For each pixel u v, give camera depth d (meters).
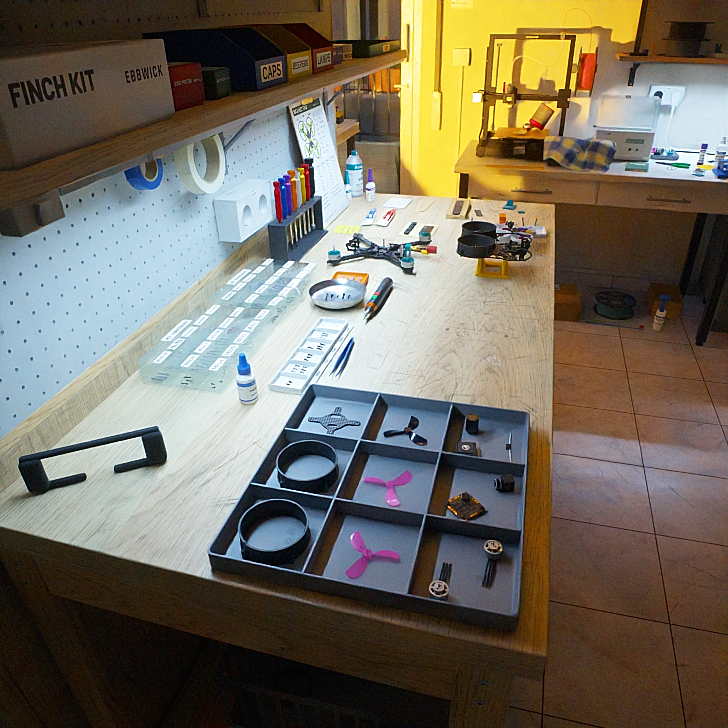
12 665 0.722
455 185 3.115
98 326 0.810
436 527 0.614
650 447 2.039
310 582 0.549
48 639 0.756
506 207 1.567
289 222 1.225
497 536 0.599
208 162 0.980
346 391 0.811
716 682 1.319
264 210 1.178
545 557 0.587
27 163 0.434
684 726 1.239
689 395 2.301
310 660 0.608
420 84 2.914
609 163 2.412
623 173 2.355
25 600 0.715
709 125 2.664
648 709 1.274
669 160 2.548
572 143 2.436
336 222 1.495
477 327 1.003
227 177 1.101
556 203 3.034
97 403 0.826
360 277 1.176
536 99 2.548
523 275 1.188
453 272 1.207
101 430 0.777
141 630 1.003
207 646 1.217
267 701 1.111
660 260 3.037
